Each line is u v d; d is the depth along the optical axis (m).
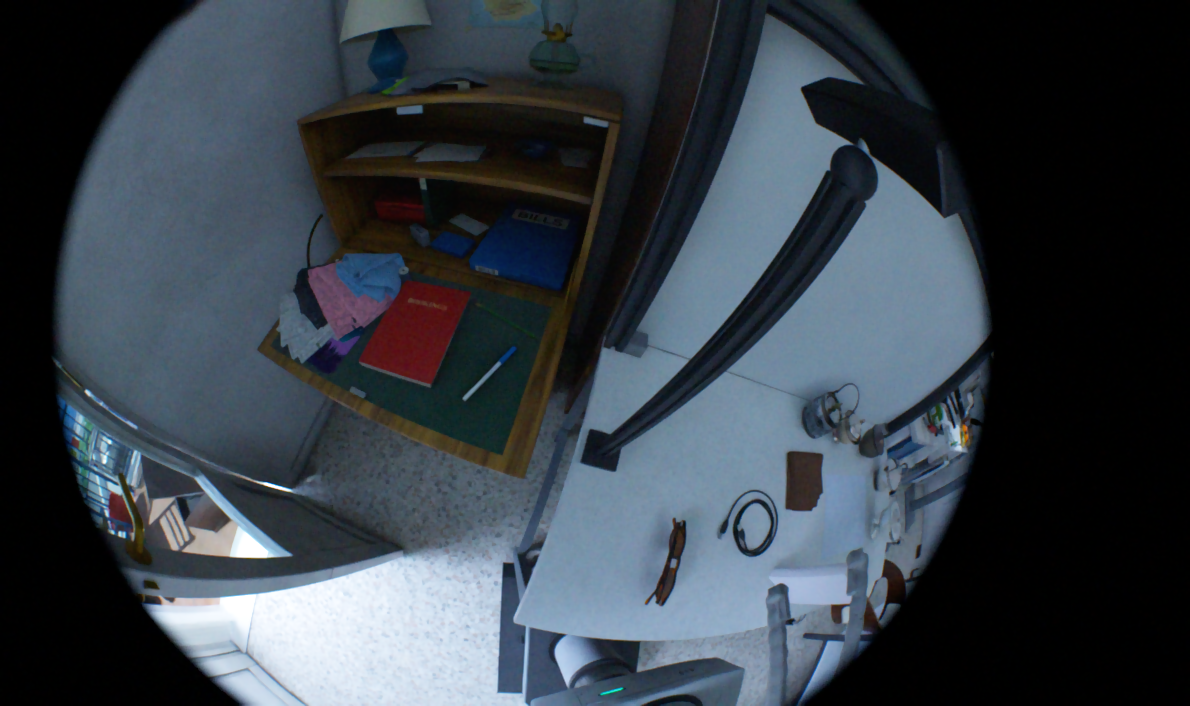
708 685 0.120
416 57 0.560
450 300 0.642
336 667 0.398
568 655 0.405
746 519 0.341
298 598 0.583
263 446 0.743
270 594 0.539
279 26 0.265
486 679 0.505
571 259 0.769
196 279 0.418
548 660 0.464
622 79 0.514
